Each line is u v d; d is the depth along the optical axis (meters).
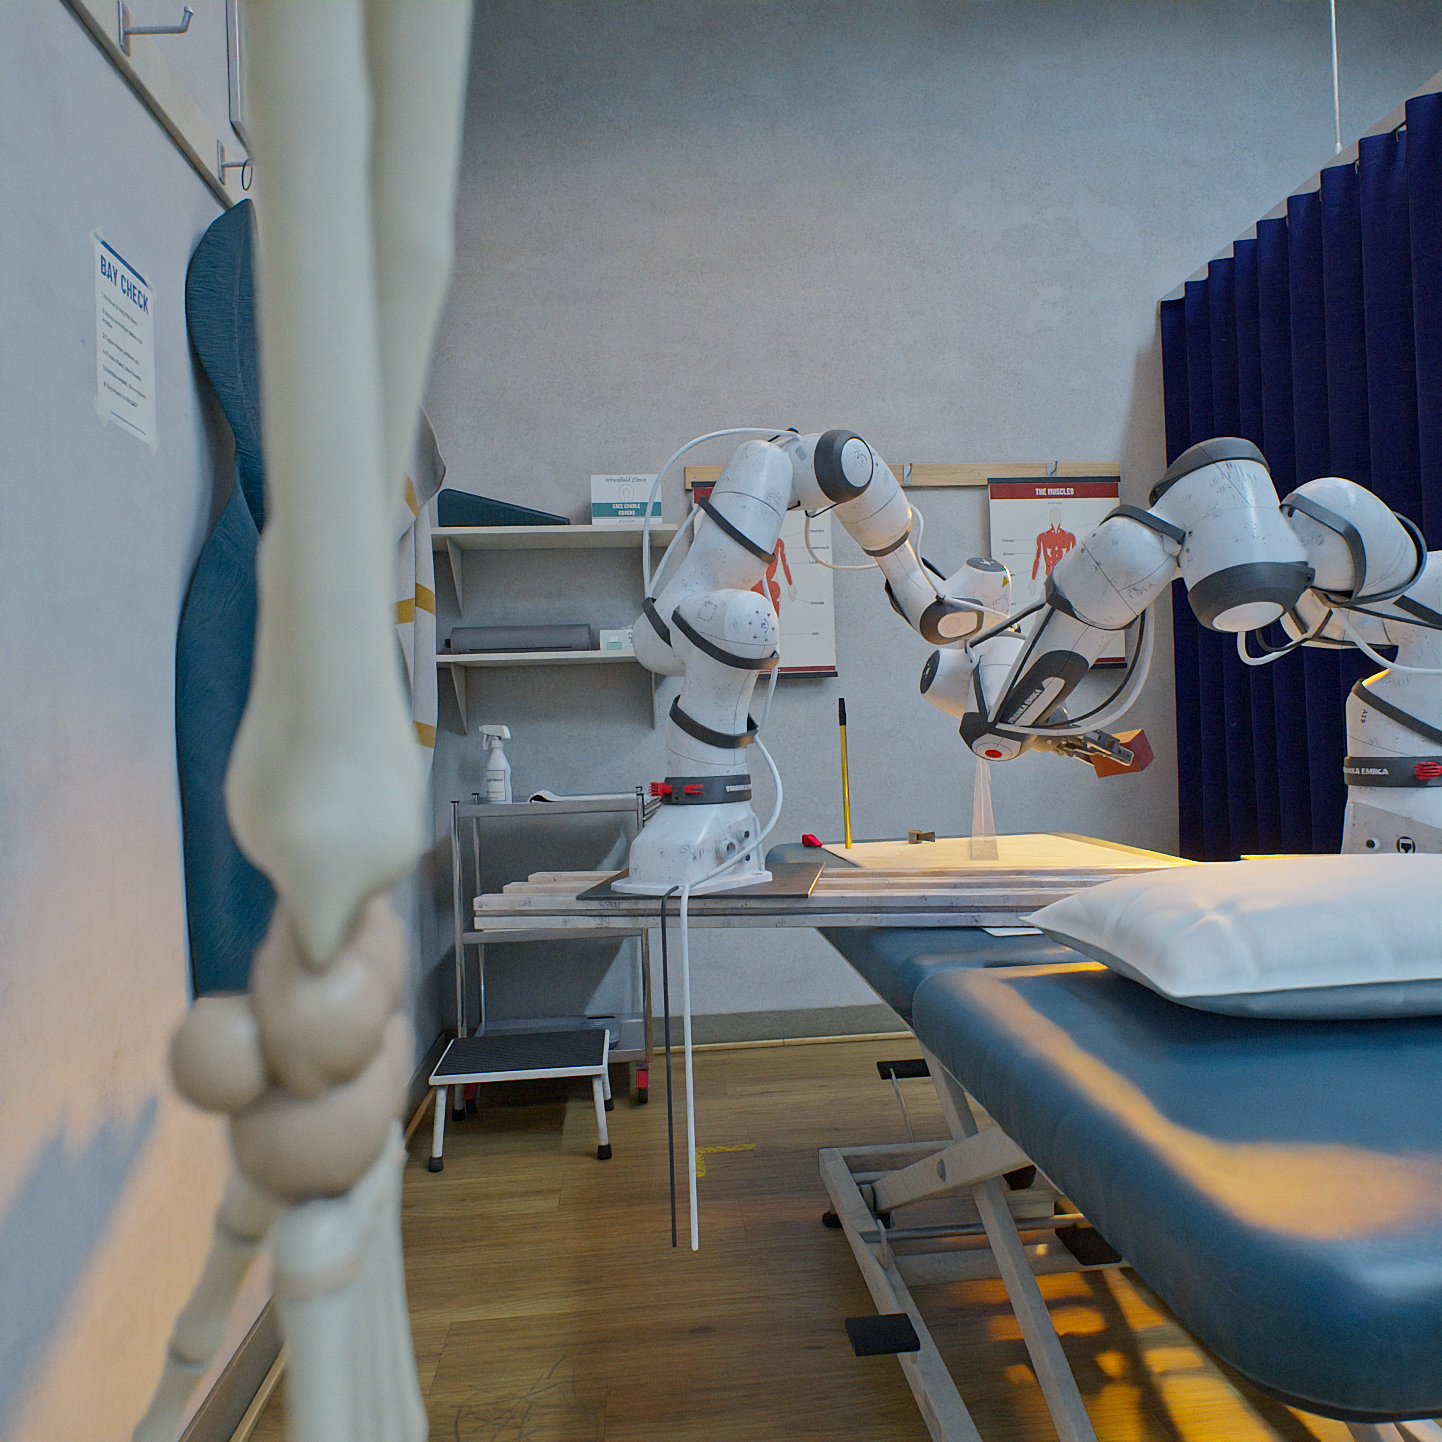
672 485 3.224
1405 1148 0.597
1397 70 3.463
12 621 1.025
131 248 1.303
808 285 3.271
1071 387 3.346
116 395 1.249
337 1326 0.118
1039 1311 1.261
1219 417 2.959
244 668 1.456
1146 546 1.147
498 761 2.985
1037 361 3.337
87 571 1.170
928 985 1.051
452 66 0.141
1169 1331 1.658
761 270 3.258
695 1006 3.212
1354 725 1.313
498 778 2.979
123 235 1.283
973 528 3.311
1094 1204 0.648
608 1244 2.003
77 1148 1.109
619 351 3.214
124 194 1.289
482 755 3.161
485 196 3.182
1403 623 1.265
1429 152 2.195
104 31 1.220
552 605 3.186
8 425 1.029
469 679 3.160
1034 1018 0.888
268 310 0.119
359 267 0.122
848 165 3.287
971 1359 1.603
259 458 1.515
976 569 1.783
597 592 3.199
